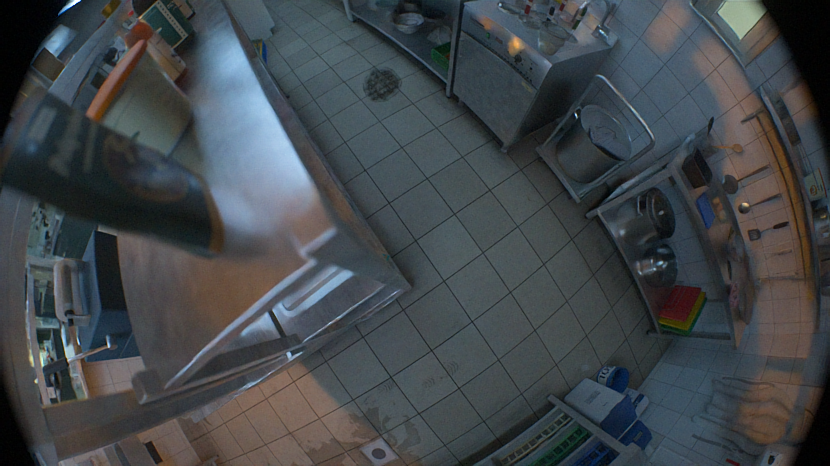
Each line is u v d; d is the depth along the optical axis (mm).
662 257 1306
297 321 571
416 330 1494
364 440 1391
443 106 1720
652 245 1341
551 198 1593
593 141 1045
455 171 1635
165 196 125
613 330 1441
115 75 88
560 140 1402
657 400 1089
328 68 1835
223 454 1354
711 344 943
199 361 182
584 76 1043
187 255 188
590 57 844
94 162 60
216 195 196
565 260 1527
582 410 1152
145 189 106
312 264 185
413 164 1650
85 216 53
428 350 1474
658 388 1167
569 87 1097
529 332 1469
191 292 183
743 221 567
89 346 240
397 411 1420
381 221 1597
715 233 645
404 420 1409
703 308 1072
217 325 178
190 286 184
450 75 1479
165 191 127
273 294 182
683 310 1063
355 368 1468
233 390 541
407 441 1385
